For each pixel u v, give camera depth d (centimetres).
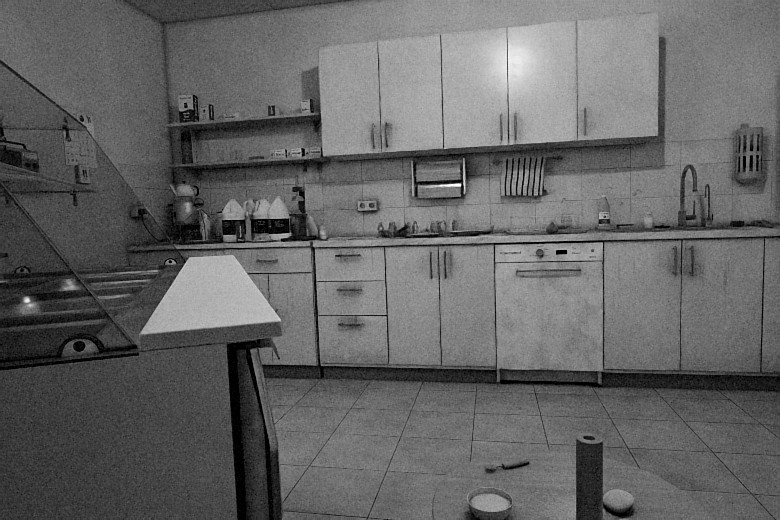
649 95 300.5
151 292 106.2
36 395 53.2
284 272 328.5
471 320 307.5
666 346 287.6
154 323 61.6
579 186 343.6
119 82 343.8
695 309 283.0
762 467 203.3
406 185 366.0
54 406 53.8
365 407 283.0
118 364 55.5
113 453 55.9
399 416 268.4
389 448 231.6
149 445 57.0
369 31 361.3
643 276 286.7
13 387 52.5
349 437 244.8
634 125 303.5
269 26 374.9
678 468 204.8
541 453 172.0
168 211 393.6
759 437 229.6
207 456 59.1
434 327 312.3
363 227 374.8
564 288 295.5
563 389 300.5
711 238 278.3
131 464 56.6
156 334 56.5
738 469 202.4
